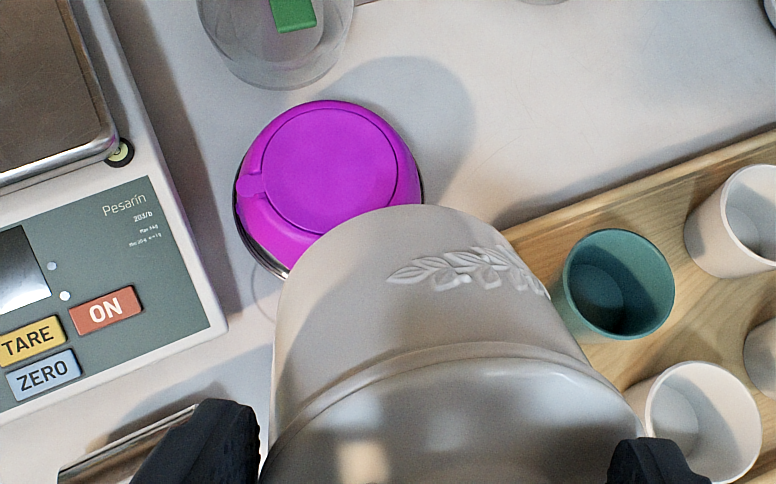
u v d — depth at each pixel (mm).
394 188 414
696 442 417
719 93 505
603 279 443
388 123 433
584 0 520
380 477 153
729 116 500
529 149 480
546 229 444
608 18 517
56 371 376
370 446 149
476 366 144
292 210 403
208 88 475
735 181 427
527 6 514
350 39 494
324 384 160
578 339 419
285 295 213
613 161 482
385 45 495
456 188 467
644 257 406
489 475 151
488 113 486
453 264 183
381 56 492
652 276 406
